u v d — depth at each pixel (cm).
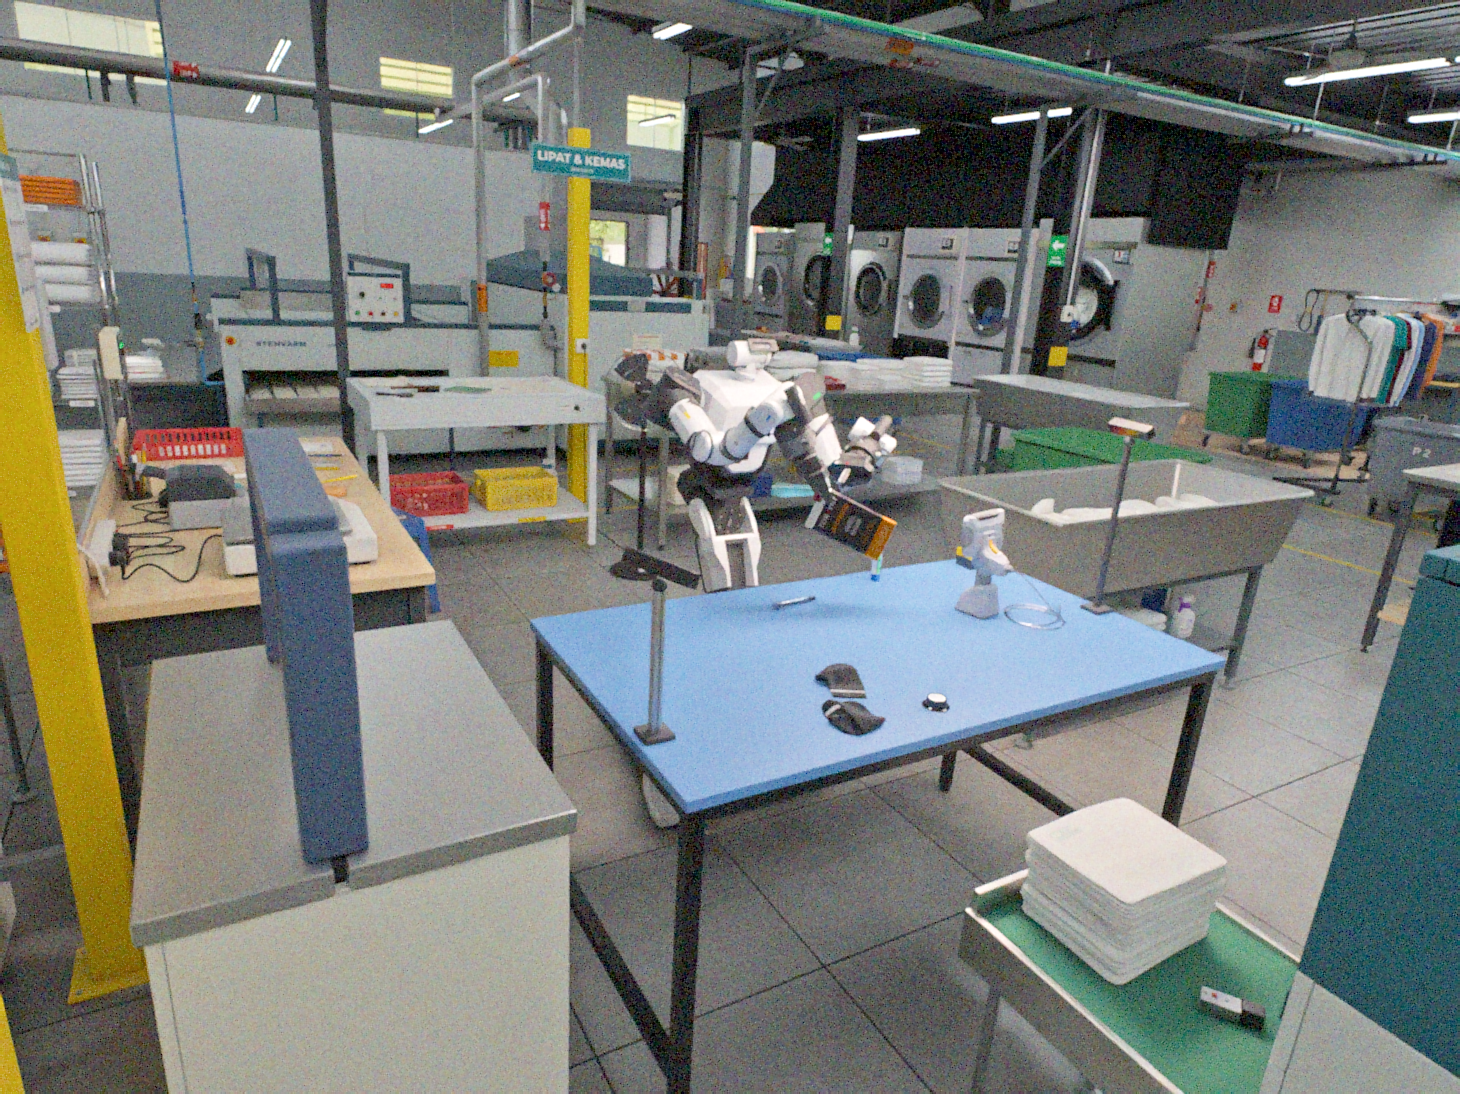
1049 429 539.4
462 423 459.2
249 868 126.9
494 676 364.3
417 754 157.5
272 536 118.8
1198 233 1056.5
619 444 759.5
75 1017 197.5
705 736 166.0
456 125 1967.0
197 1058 126.4
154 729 160.3
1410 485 419.6
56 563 177.8
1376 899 93.5
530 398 472.7
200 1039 125.8
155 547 235.4
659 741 162.2
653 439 773.7
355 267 933.0
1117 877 148.0
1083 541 305.7
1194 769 327.1
